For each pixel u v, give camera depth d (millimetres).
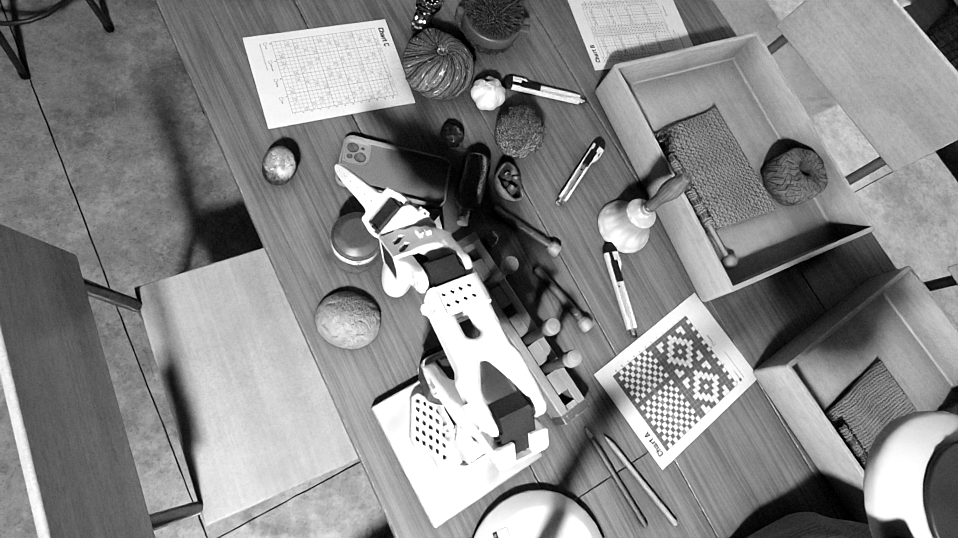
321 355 666
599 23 933
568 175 825
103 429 625
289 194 720
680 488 712
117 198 1396
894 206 1982
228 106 740
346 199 736
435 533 632
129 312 1319
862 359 828
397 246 507
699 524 703
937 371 852
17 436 506
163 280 929
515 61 870
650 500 699
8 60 1444
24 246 617
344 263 676
